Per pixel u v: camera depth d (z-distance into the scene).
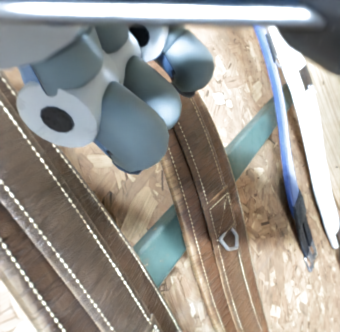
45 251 0.175
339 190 0.900
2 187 0.164
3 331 0.229
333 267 0.795
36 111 0.094
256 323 0.387
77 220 0.198
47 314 0.171
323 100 0.811
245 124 0.587
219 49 0.569
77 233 0.195
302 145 0.804
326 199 0.765
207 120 0.331
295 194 0.633
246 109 0.603
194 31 0.516
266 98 0.688
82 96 0.089
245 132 0.534
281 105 0.550
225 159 0.345
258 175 0.585
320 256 0.742
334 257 0.817
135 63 0.126
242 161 0.500
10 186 0.167
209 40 0.548
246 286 0.370
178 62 0.143
